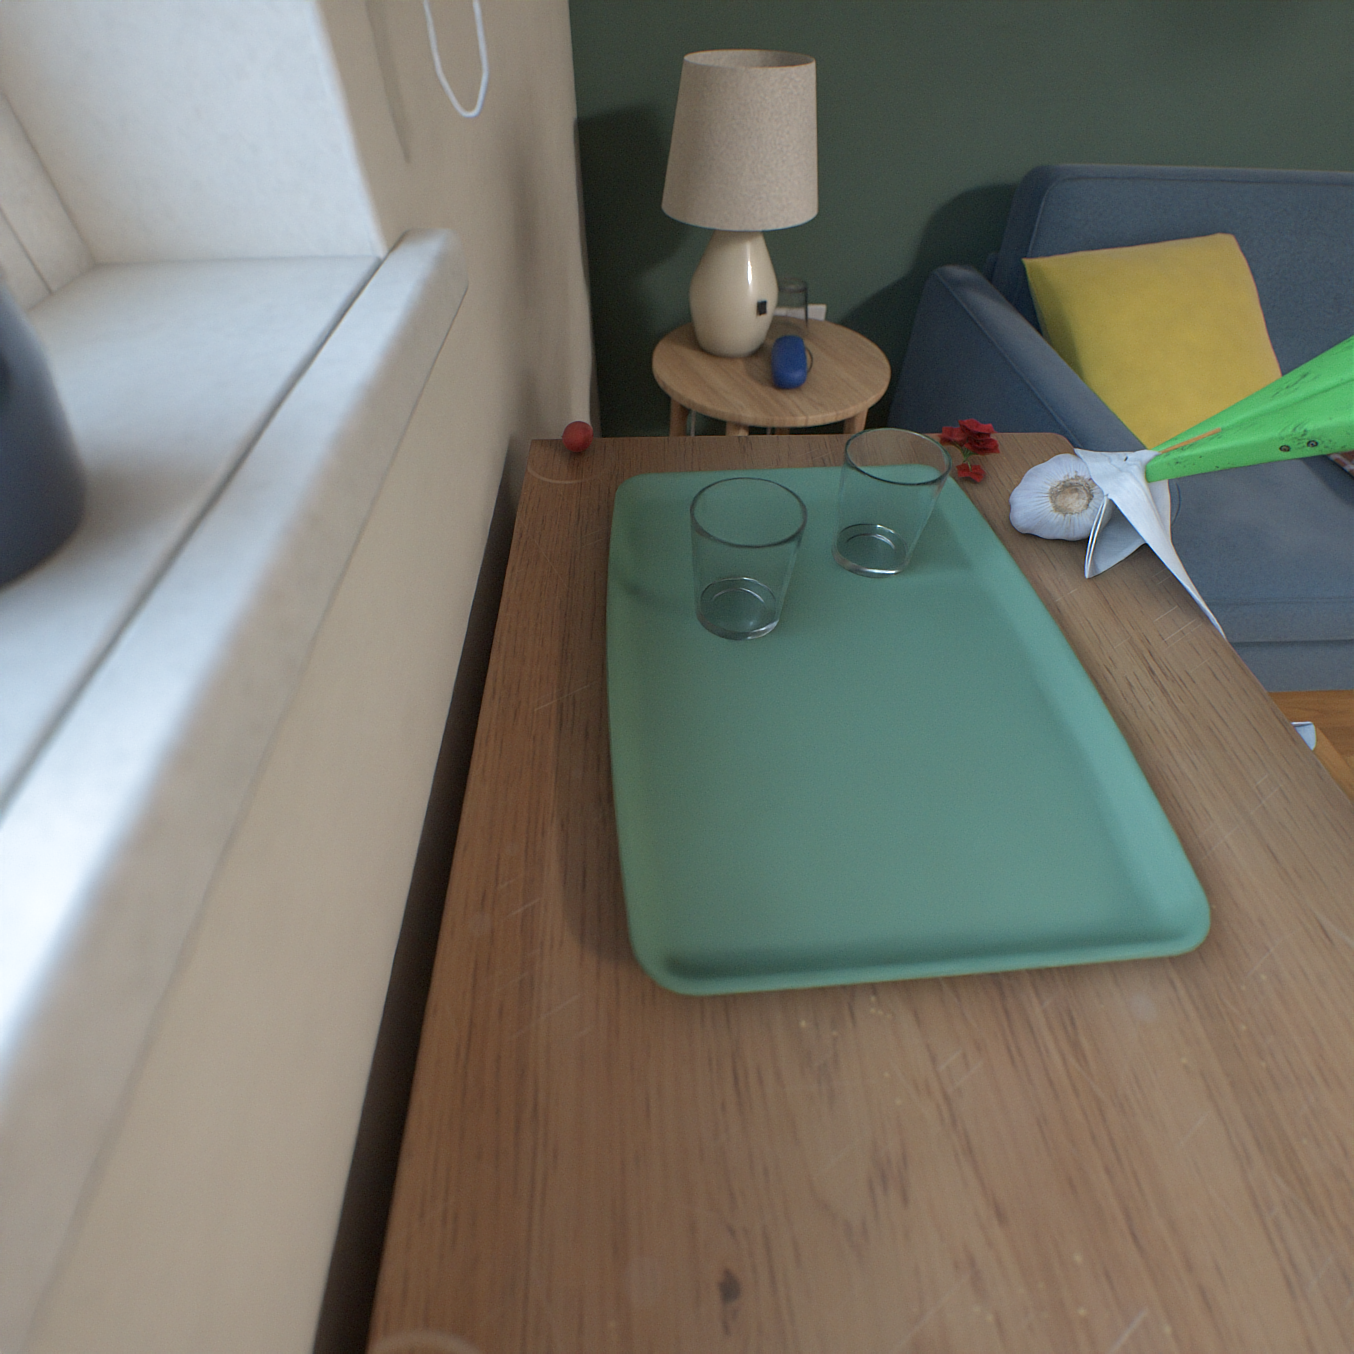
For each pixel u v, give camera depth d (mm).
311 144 260
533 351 684
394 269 276
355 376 213
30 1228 86
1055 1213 216
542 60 788
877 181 1315
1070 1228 213
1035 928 274
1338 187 1180
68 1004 95
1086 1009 257
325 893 226
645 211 1342
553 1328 198
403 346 238
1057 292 1149
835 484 473
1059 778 321
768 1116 234
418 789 319
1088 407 975
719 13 1121
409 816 306
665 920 276
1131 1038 250
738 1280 205
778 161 980
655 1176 223
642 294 1460
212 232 281
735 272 1135
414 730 316
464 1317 199
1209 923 261
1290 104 1231
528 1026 253
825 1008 257
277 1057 193
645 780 319
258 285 265
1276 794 319
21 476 138
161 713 124
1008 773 323
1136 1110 235
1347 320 1318
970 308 1237
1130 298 1109
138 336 234
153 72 241
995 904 280
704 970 261
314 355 229
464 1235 212
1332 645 1075
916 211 1356
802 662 369
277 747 199
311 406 200
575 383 1097
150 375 214
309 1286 205
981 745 333
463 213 422
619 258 1405
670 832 302
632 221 1354
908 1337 196
